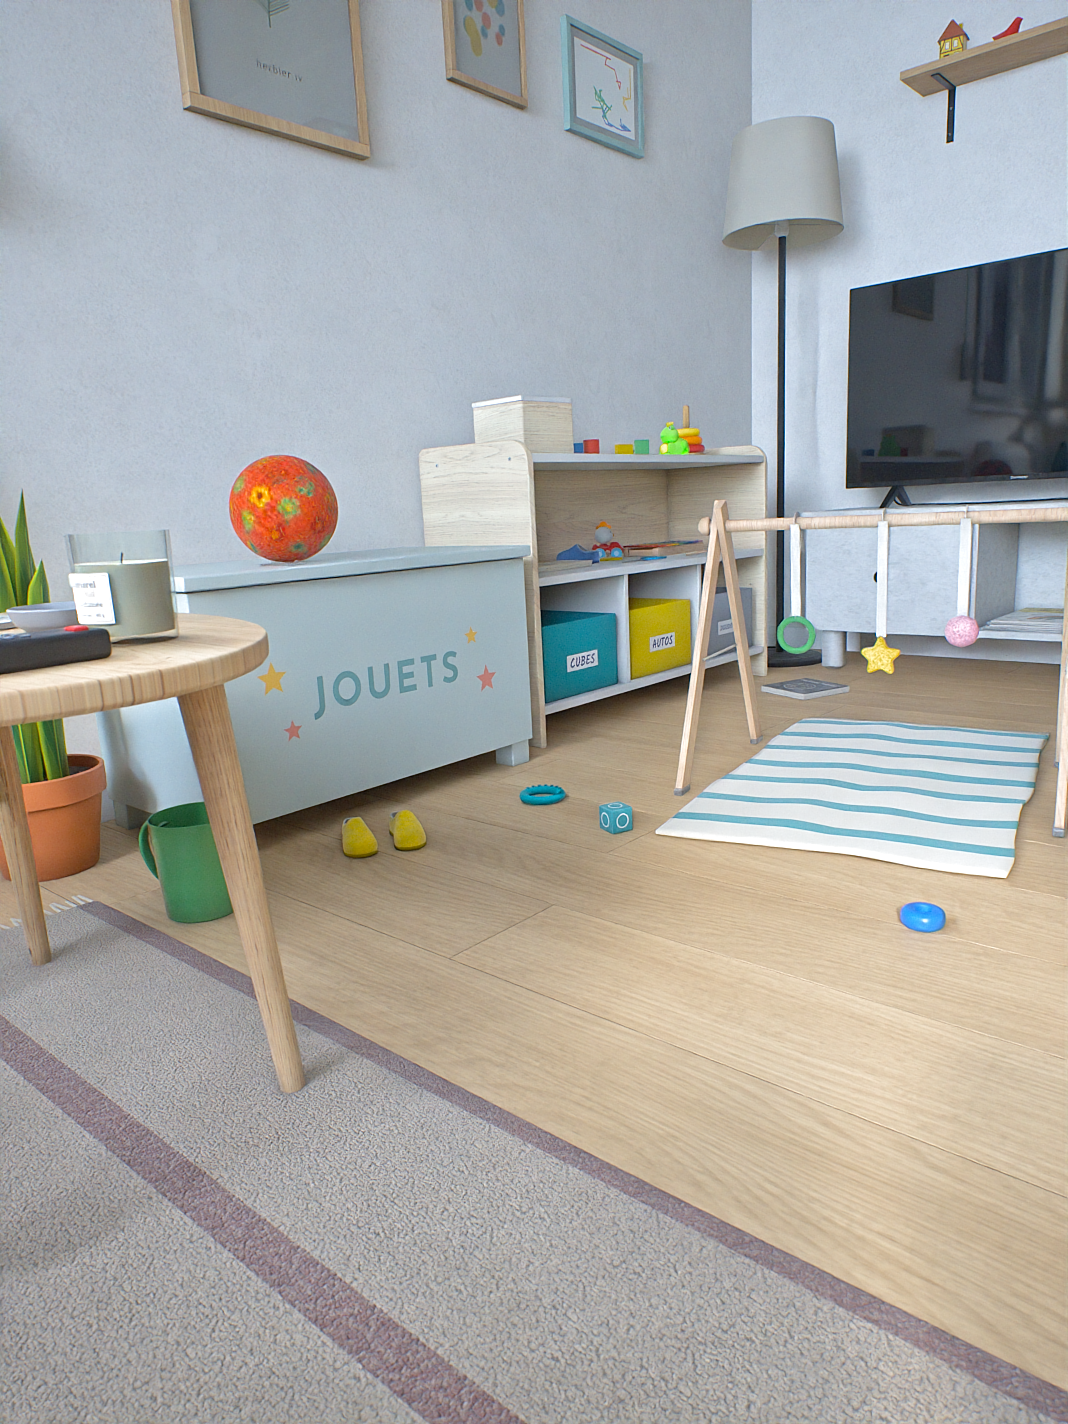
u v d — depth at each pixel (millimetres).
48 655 645
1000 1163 756
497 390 2370
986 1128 797
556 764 1977
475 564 1821
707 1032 960
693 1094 861
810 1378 574
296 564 1549
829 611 2802
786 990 1033
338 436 2038
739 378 3189
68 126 1583
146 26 1658
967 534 1599
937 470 2698
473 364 2302
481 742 1885
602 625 2263
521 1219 712
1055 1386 567
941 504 2780
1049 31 2385
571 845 1504
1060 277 2418
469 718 1853
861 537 2698
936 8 2682
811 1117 822
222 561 1870
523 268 2392
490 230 2296
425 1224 712
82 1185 773
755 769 1831
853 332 2776
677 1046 939
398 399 2146
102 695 587
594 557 2433
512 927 1221
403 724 1730
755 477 2723
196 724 803
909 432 2728
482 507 2089
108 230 1647
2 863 1456
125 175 1658
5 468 1567
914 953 1102
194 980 1108
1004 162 2646
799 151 2629
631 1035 961
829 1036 942
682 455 2399
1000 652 2887
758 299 3178
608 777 1865
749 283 3172
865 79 2836
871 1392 563
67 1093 900
